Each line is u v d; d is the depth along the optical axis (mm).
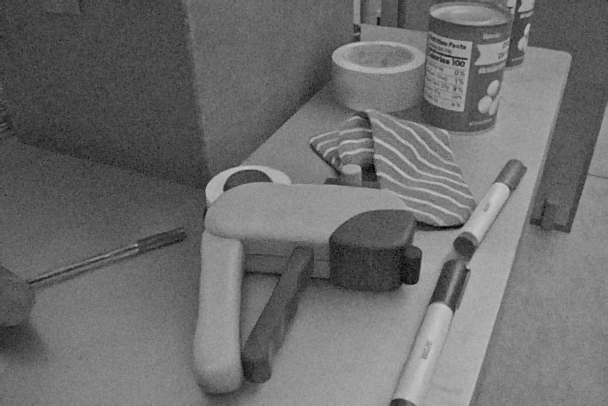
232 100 498
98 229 459
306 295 389
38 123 562
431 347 326
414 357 321
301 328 364
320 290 393
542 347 1463
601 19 1449
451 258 416
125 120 501
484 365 335
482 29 510
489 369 1412
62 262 425
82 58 483
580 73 1548
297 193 419
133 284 403
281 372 335
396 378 328
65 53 490
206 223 397
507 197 464
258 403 317
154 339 359
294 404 316
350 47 663
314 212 398
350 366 337
